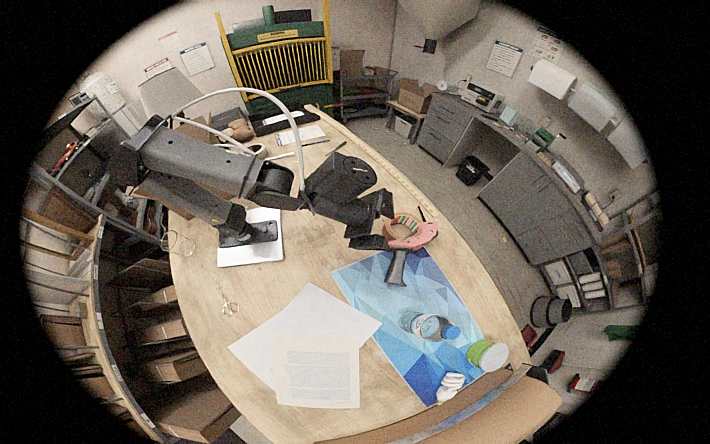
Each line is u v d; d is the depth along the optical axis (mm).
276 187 235
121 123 643
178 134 153
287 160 649
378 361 339
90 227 408
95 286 313
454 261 456
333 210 290
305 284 438
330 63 1082
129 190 304
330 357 346
